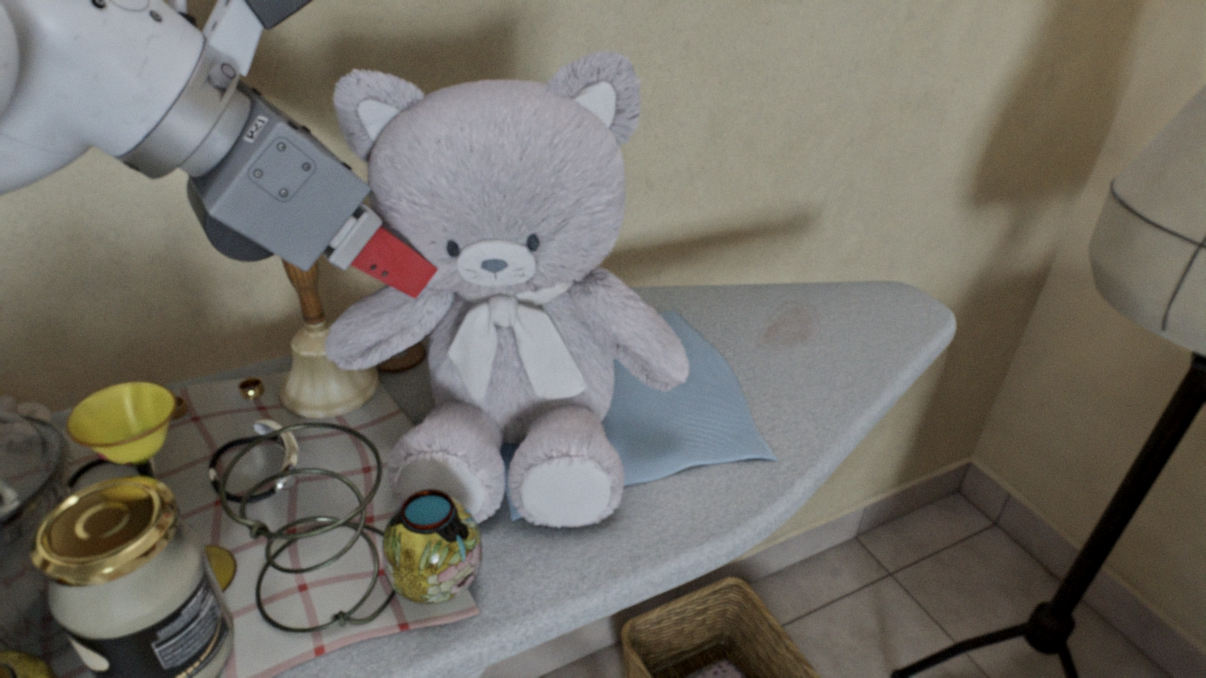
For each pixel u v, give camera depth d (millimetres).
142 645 409
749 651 1383
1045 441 1547
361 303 568
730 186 979
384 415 655
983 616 1518
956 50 1030
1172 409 993
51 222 658
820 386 704
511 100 470
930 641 1471
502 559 542
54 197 649
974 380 1543
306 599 512
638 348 559
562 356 547
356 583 523
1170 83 1193
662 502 588
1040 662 1443
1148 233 853
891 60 988
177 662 429
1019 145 1201
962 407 1581
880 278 1224
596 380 586
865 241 1158
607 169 480
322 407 647
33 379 720
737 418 664
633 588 534
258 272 763
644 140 884
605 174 480
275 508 572
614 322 552
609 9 780
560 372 552
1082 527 1520
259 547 544
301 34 667
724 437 645
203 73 384
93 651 407
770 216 1040
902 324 786
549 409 574
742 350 744
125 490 418
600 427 572
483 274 488
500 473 543
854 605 1530
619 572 537
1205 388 956
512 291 520
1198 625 1363
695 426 656
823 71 948
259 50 659
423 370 706
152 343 753
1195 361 912
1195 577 1346
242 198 394
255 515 567
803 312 798
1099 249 927
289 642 486
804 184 1037
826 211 1084
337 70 695
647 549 553
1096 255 933
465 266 485
